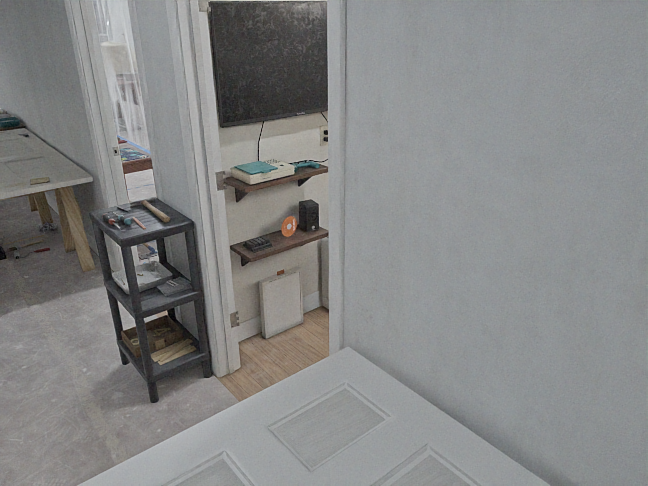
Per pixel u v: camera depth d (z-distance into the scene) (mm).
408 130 1268
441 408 1454
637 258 931
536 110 1002
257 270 2993
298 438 1317
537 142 1018
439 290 1335
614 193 931
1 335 3130
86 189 3904
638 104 862
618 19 851
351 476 1203
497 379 1265
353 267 1592
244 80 2471
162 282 2588
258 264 2983
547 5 932
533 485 1177
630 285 954
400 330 1500
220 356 2722
